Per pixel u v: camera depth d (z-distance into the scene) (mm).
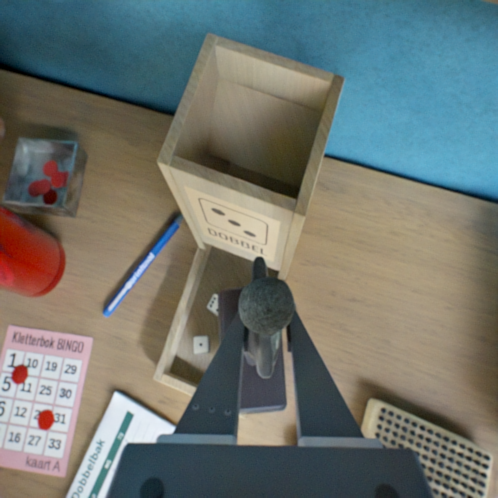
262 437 388
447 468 354
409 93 349
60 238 443
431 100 349
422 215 442
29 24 421
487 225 438
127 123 478
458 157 411
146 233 442
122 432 384
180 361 402
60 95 489
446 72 316
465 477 352
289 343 179
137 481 97
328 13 299
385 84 348
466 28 277
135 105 512
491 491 373
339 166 459
